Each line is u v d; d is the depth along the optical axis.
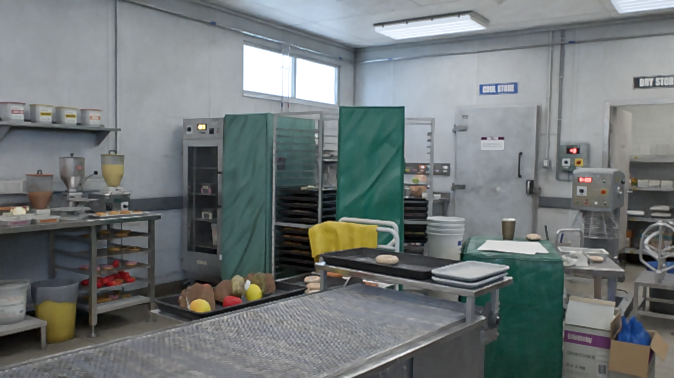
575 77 6.776
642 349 2.777
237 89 6.522
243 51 6.617
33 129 4.644
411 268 2.132
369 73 8.355
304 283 2.974
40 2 4.645
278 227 5.235
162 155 5.705
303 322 1.780
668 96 6.251
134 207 5.434
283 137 5.254
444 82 7.706
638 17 6.361
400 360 1.513
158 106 5.640
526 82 7.099
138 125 5.460
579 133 6.773
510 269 2.775
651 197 8.138
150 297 4.842
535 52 7.026
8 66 4.463
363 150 4.279
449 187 7.716
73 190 4.625
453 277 1.853
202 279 5.731
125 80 5.322
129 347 1.516
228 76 6.398
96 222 4.331
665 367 3.965
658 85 6.297
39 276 4.738
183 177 5.777
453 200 7.690
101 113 5.136
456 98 7.618
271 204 5.141
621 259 7.291
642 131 8.174
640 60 6.391
